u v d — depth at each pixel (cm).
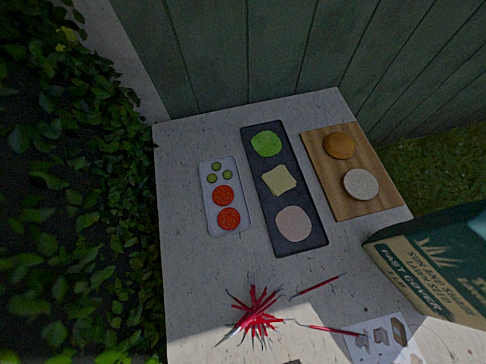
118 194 53.0
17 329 28.6
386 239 47.4
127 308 51.5
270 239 59.9
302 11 58.0
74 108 49.0
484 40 86.2
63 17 41.3
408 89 101.9
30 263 30.4
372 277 55.3
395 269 49.8
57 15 41.0
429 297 45.3
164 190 66.8
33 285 30.6
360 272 55.8
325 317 51.9
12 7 37.4
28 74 39.3
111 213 46.4
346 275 55.6
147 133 68.2
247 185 66.8
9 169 31.8
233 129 75.9
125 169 66.3
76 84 47.2
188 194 66.0
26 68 39.2
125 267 54.3
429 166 145.6
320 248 58.5
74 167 44.4
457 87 111.1
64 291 33.7
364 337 50.2
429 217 40.3
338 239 59.4
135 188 70.2
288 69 74.1
